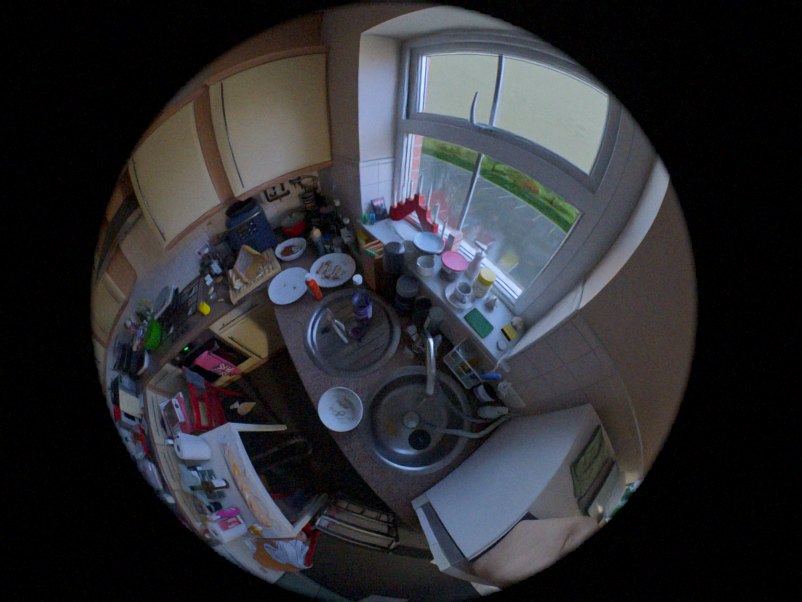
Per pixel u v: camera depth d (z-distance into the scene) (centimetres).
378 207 86.8
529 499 14.6
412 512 38.8
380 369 71.4
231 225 75.7
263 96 29.5
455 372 68.7
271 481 88.2
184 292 85.6
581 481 11.4
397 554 53.5
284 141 57.3
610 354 20.2
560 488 13.0
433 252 67.5
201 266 88.5
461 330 68.0
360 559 46.0
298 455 107.9
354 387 66.8
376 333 83.2
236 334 101.7
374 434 66.6
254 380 140.7
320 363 70.8
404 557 50.4
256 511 31.5
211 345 88.5
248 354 123.3
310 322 80.9
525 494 16.7
